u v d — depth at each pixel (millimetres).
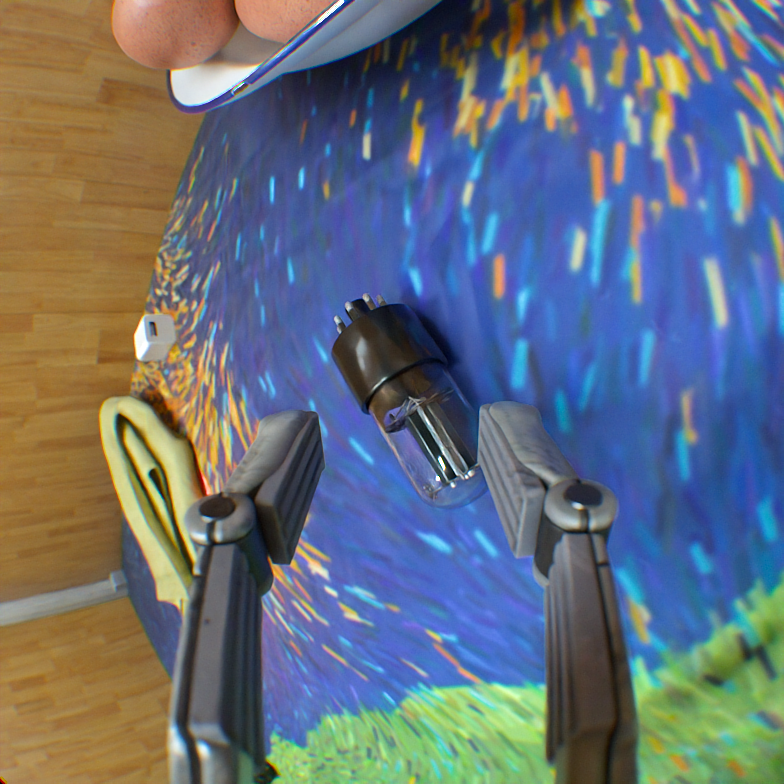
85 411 364
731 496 86
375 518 171
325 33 85
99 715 387
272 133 204
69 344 308
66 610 488
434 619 154
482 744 141
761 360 80
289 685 239
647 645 100
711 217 85
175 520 303
